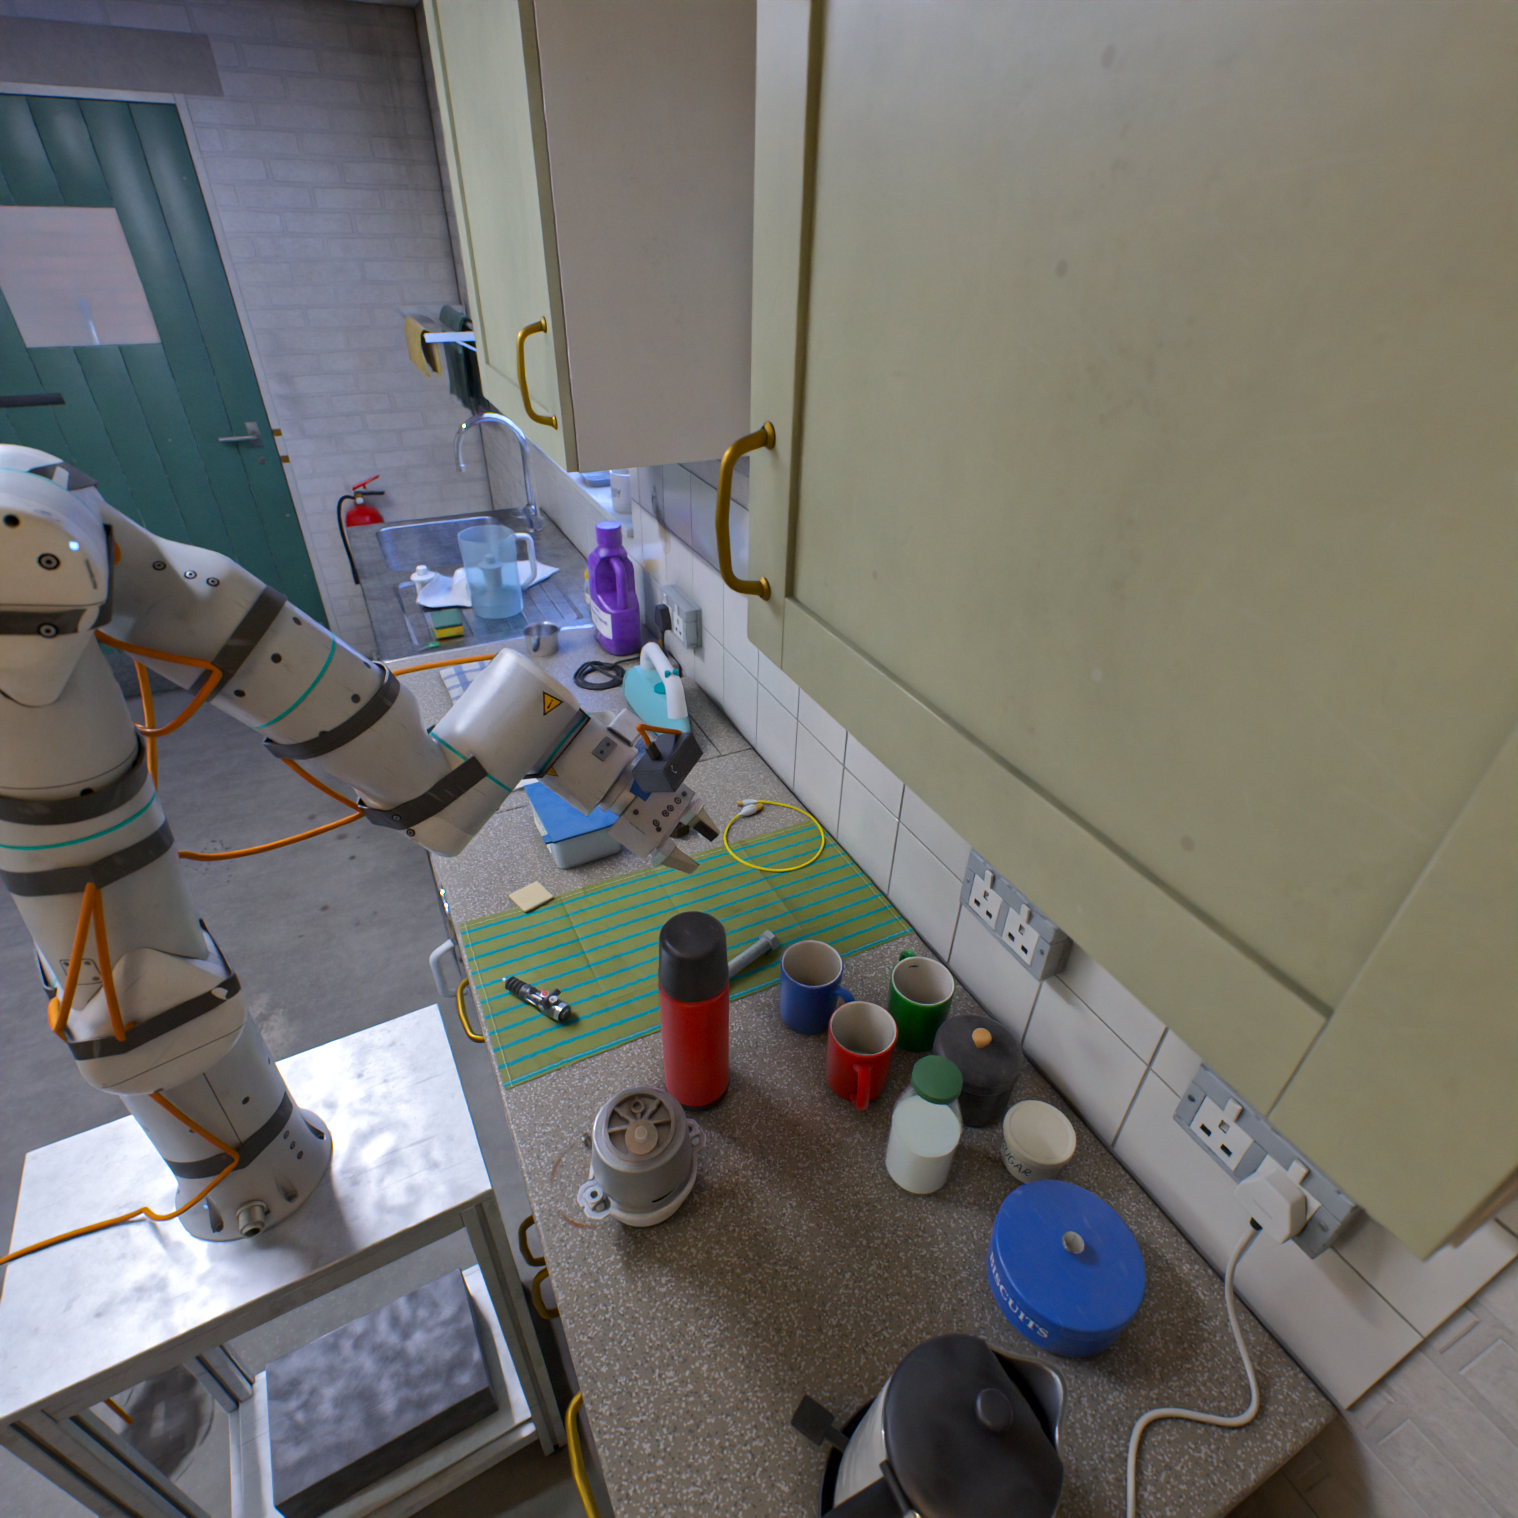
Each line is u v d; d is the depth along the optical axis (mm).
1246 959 370
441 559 2724
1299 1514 831
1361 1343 714
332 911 2470
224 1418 1452
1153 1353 782
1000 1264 789
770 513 676
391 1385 1292
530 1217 1125
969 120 407
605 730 951
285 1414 1257
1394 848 310
